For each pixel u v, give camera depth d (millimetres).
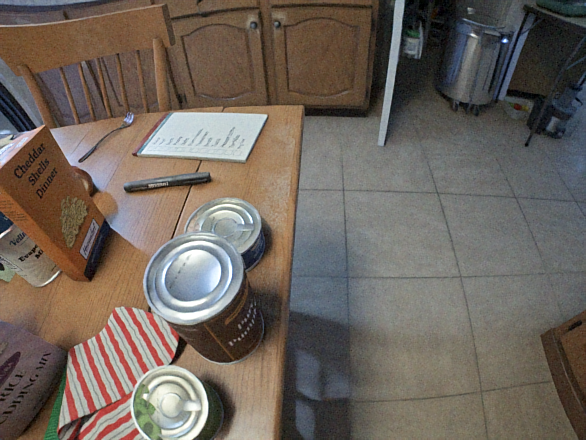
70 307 315
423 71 2316
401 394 901
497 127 1818
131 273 346
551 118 1694
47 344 246
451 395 881
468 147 1670
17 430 222
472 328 1022
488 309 1062
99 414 234
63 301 320
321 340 1033
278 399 262
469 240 1266
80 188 323
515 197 1419
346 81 1579
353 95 1641
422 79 2215
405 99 2001
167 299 209
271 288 333
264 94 1661
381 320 1069
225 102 1705
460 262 1200
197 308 205
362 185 1484
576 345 768
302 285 1167
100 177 462
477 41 1488
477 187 1465
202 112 562
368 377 945
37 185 249
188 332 211
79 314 310
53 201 273
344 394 914
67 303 318
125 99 605
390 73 1319
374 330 1047
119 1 1211
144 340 289
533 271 1147
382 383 929
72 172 306
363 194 1447
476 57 1563
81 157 500
